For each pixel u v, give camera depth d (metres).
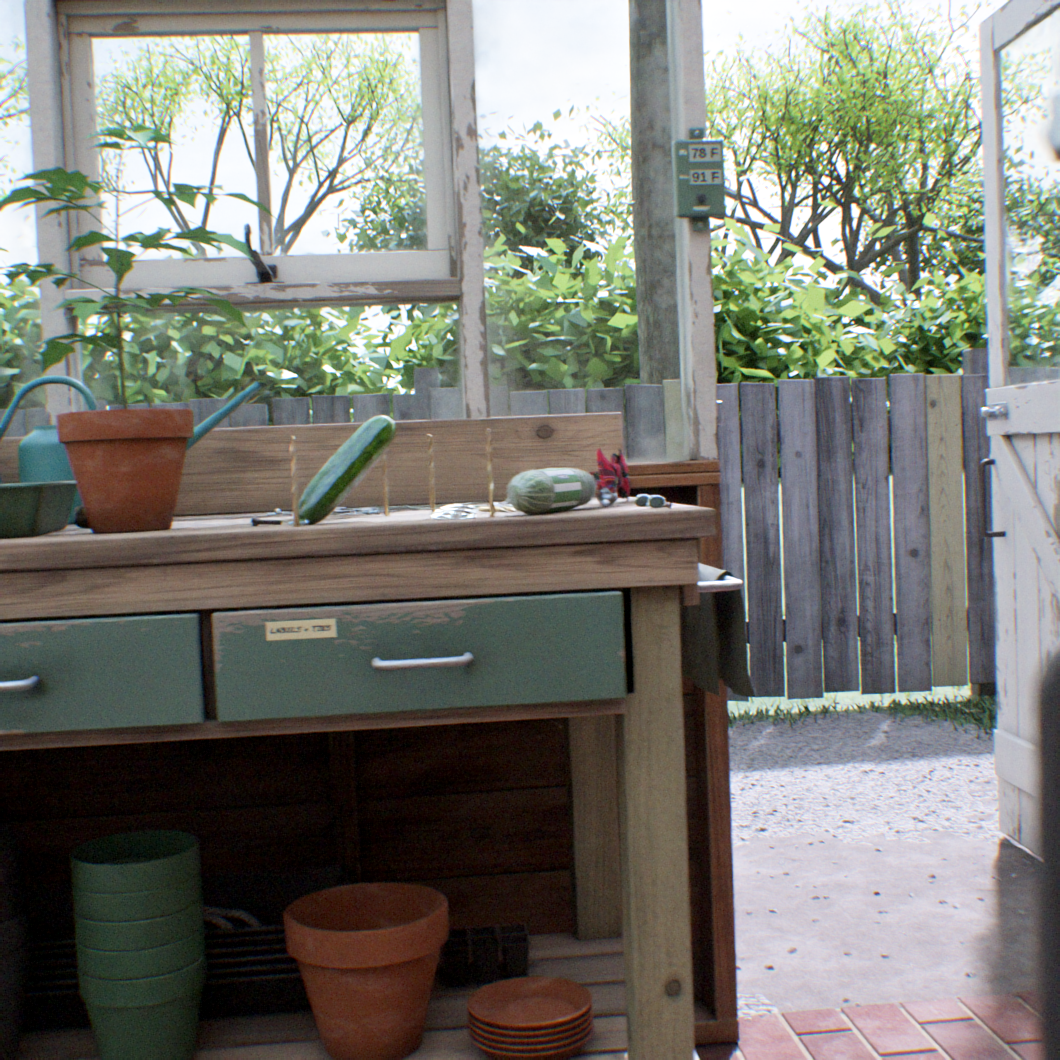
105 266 2.191
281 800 2.282
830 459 5.127
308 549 1.544
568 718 2.147
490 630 1.555
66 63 2.156
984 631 5.220
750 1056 2.235
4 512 1.587
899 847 3.367
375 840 2.301
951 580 5.198
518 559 1.574
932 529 5.181
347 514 1.883
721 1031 2.285
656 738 1.624
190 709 1.527
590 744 2.149
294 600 1.552
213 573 1.541
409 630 1.546
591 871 2.160
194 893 1.722
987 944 2.693
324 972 1.715
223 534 1.533
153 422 1.592
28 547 1.513
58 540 1.517
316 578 1.553
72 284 2.175
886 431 5.144
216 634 1.525
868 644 5.179
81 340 1.660
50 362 1.760
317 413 4.932
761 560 5.121
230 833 2.276
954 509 5.185
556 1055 1.714
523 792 2.322
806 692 5.163
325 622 1.536
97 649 1.513
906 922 2.833
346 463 1.640
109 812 2.255
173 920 1.689
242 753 2.272
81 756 2.246
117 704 1.518
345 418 4.943
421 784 2.304
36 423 4.838
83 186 1.713
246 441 2.127
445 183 2.228
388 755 2.296
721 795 2.265
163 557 1.528
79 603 1.528
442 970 2.062
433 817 2.309
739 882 3.153
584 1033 1.738
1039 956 0.370
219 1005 1.910
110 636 1.514
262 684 1.533
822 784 4.030
